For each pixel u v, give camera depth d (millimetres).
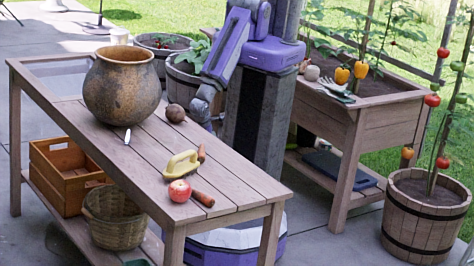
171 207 2138
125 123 2582
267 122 3232
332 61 4156
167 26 7096
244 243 3149
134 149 2481
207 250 3135
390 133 3670
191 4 8147
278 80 3139
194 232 2179
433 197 3570
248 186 2328
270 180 2389
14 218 3473
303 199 4049
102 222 2811
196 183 2302
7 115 4616
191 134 2662
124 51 2678
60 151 3408
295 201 4014
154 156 2448
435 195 3587
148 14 7483
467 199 3481
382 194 3869
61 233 3406
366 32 3485
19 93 3237
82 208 2850
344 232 3757
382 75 3603
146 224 2916
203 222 2185
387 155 4780
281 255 3393
